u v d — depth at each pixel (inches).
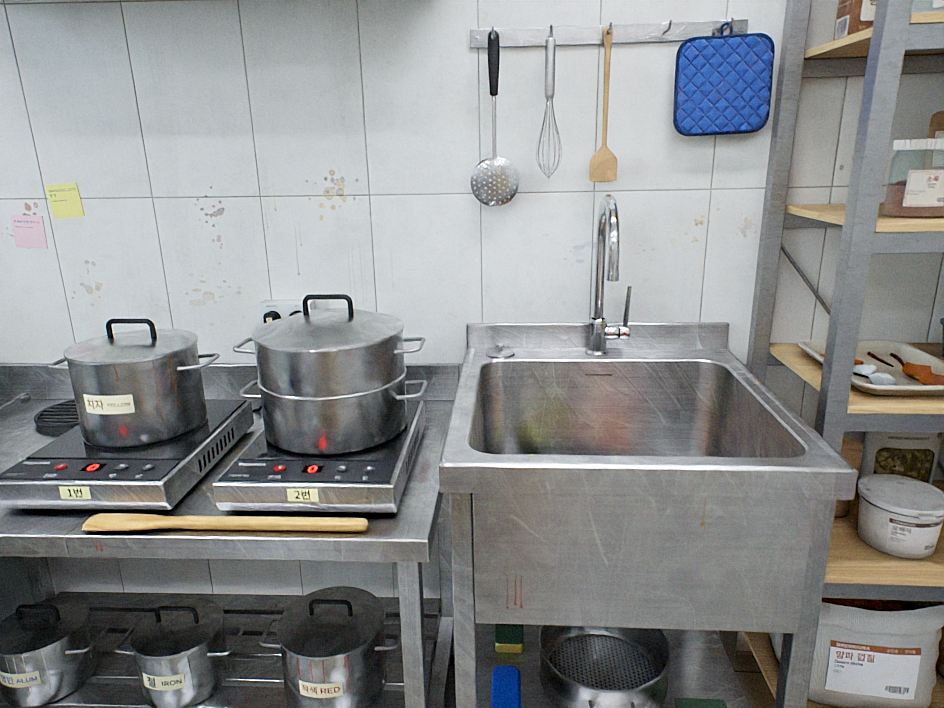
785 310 59.39
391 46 55.15
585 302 60.31
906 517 49.87
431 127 56.77
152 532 41.92
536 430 59.56
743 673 67.30
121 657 61.86
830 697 56.49
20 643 55.58
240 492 42.64
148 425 47.63
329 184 58.70
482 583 41.22
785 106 53.27
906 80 53.56
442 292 60.87
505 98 55.74
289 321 47.06
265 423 47.75
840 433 45.79
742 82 52.75
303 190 59.00
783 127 53.72
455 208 58.62
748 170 56.21
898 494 51.91
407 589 42.90
